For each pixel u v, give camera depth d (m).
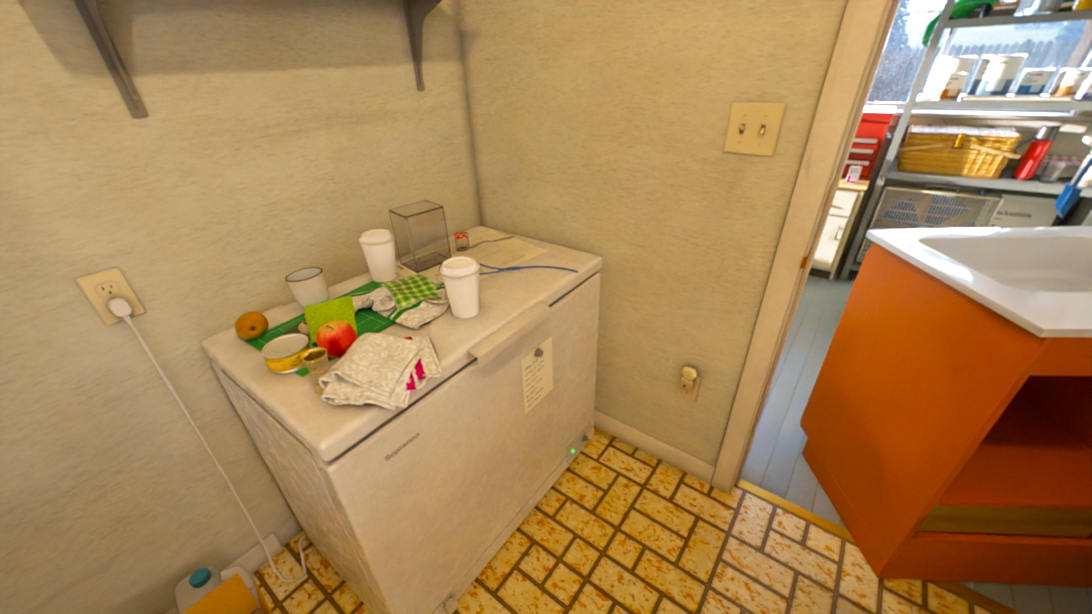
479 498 1.159
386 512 0.877
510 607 1.247
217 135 0.968
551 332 1.207
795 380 2.046
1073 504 1.093
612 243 1.388
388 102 1.267
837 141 0.915
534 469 1.385
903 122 2.378
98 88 0.806
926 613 1.199
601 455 1.705
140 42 0.832
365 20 1.149
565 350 1.311
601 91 1.191
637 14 1.052
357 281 1.223
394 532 0.916
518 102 1.373
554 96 1.285
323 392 0.774
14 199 0.766
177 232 0.962
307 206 1.169
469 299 0.998
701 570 1.316
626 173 1.251
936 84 2.410
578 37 1.165
